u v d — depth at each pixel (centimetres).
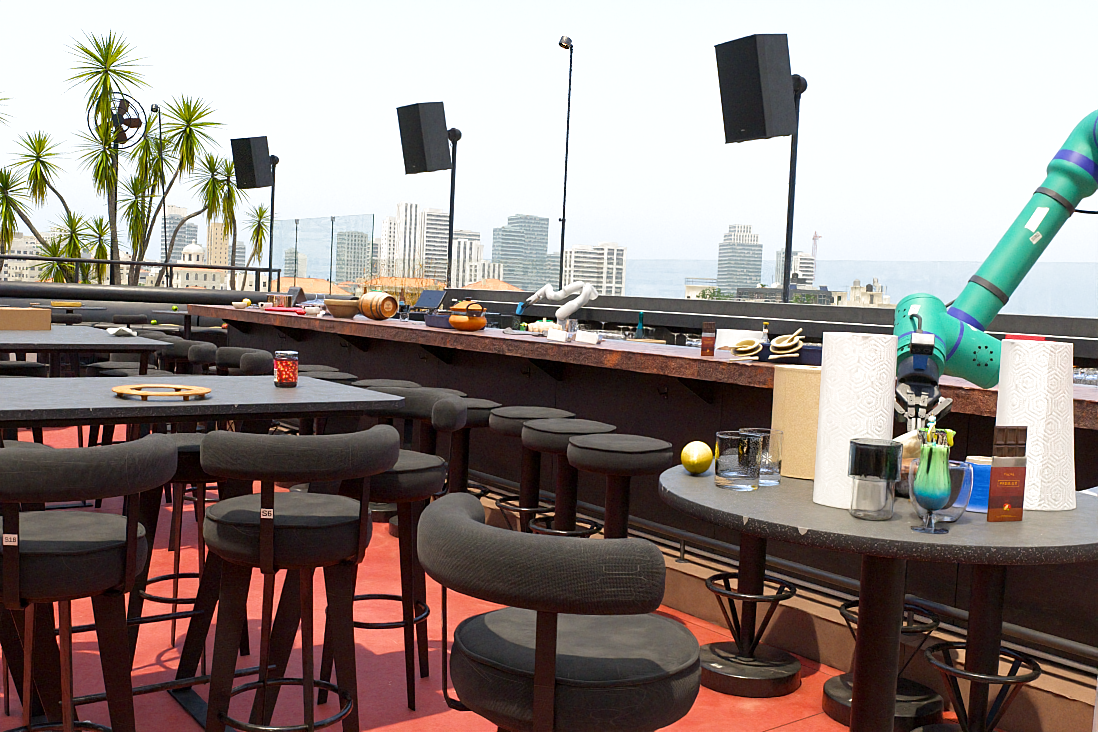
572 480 460.2
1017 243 220.0
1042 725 330.4
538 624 154.4
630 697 157.7
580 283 895.2
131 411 259.4
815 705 357.0
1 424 249.4
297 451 239.6
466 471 534.3
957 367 208.0
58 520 236.2
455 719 332.3
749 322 754.5
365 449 249.0
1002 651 315.5
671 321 817.4
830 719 345.2
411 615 338.0
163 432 625.6
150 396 283.0
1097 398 324.6
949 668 297.2
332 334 784.8
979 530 157.5
